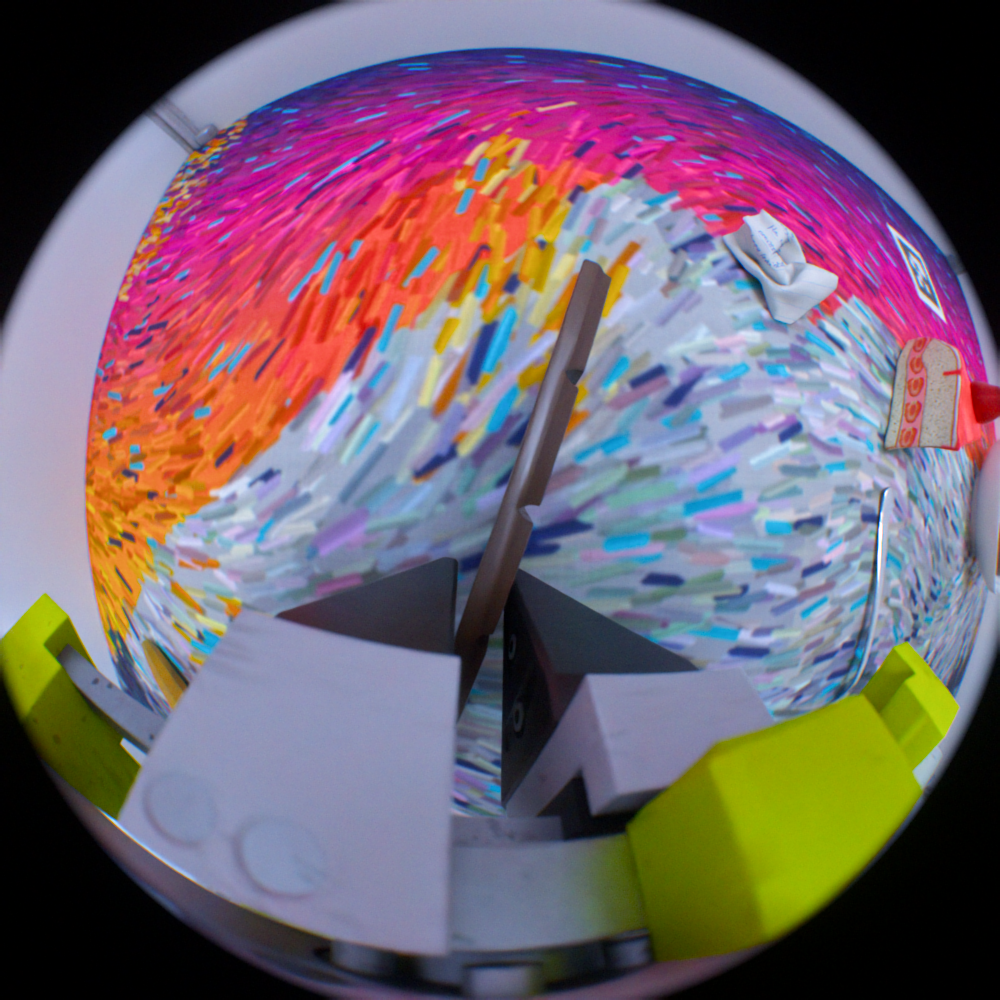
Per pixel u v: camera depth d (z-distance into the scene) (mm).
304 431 139
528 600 73
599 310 64
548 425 65
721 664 134
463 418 135
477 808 144
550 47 113
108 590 156
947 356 63
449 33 95
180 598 149
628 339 130
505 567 67
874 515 124
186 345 142
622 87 117
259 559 143
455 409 135
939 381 73
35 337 66
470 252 132
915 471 119
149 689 158
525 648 60
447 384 135
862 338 119
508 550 67
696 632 134
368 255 134
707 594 133
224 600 146
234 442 142
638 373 131
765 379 127
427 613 58
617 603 135
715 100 110
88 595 150
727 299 126
